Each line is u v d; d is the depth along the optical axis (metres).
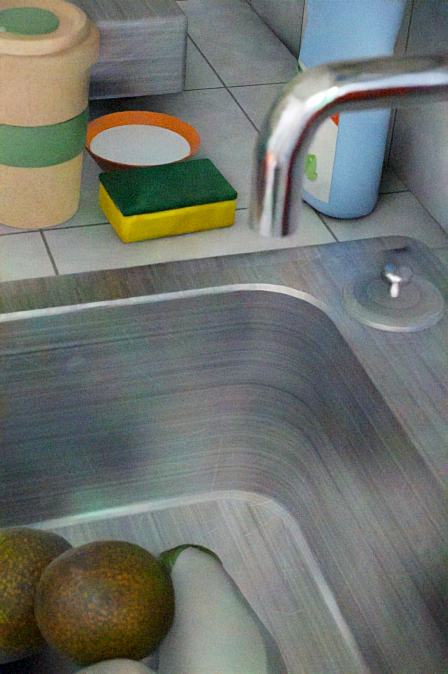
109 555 0.694
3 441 0.830
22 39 0.785
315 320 0.822
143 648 0.696
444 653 0.694
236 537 0.878
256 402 0.874
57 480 0.861
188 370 0.847
